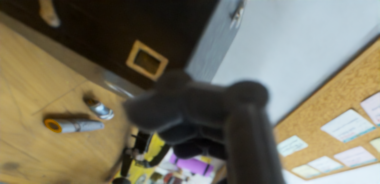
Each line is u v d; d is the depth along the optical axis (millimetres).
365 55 268
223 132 67
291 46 295
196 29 78
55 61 107
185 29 77
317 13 246
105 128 189
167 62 80
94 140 182
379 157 495
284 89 379
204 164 787
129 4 70
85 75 118
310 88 360
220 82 410
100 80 110
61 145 145
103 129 186
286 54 310
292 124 466
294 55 308
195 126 68
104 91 159
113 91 133
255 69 354
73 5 66
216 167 992
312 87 356
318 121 429
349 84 321
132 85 83
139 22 73
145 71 78
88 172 203
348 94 340
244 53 329
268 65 338
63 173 165
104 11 69
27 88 101
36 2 64
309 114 416
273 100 417
